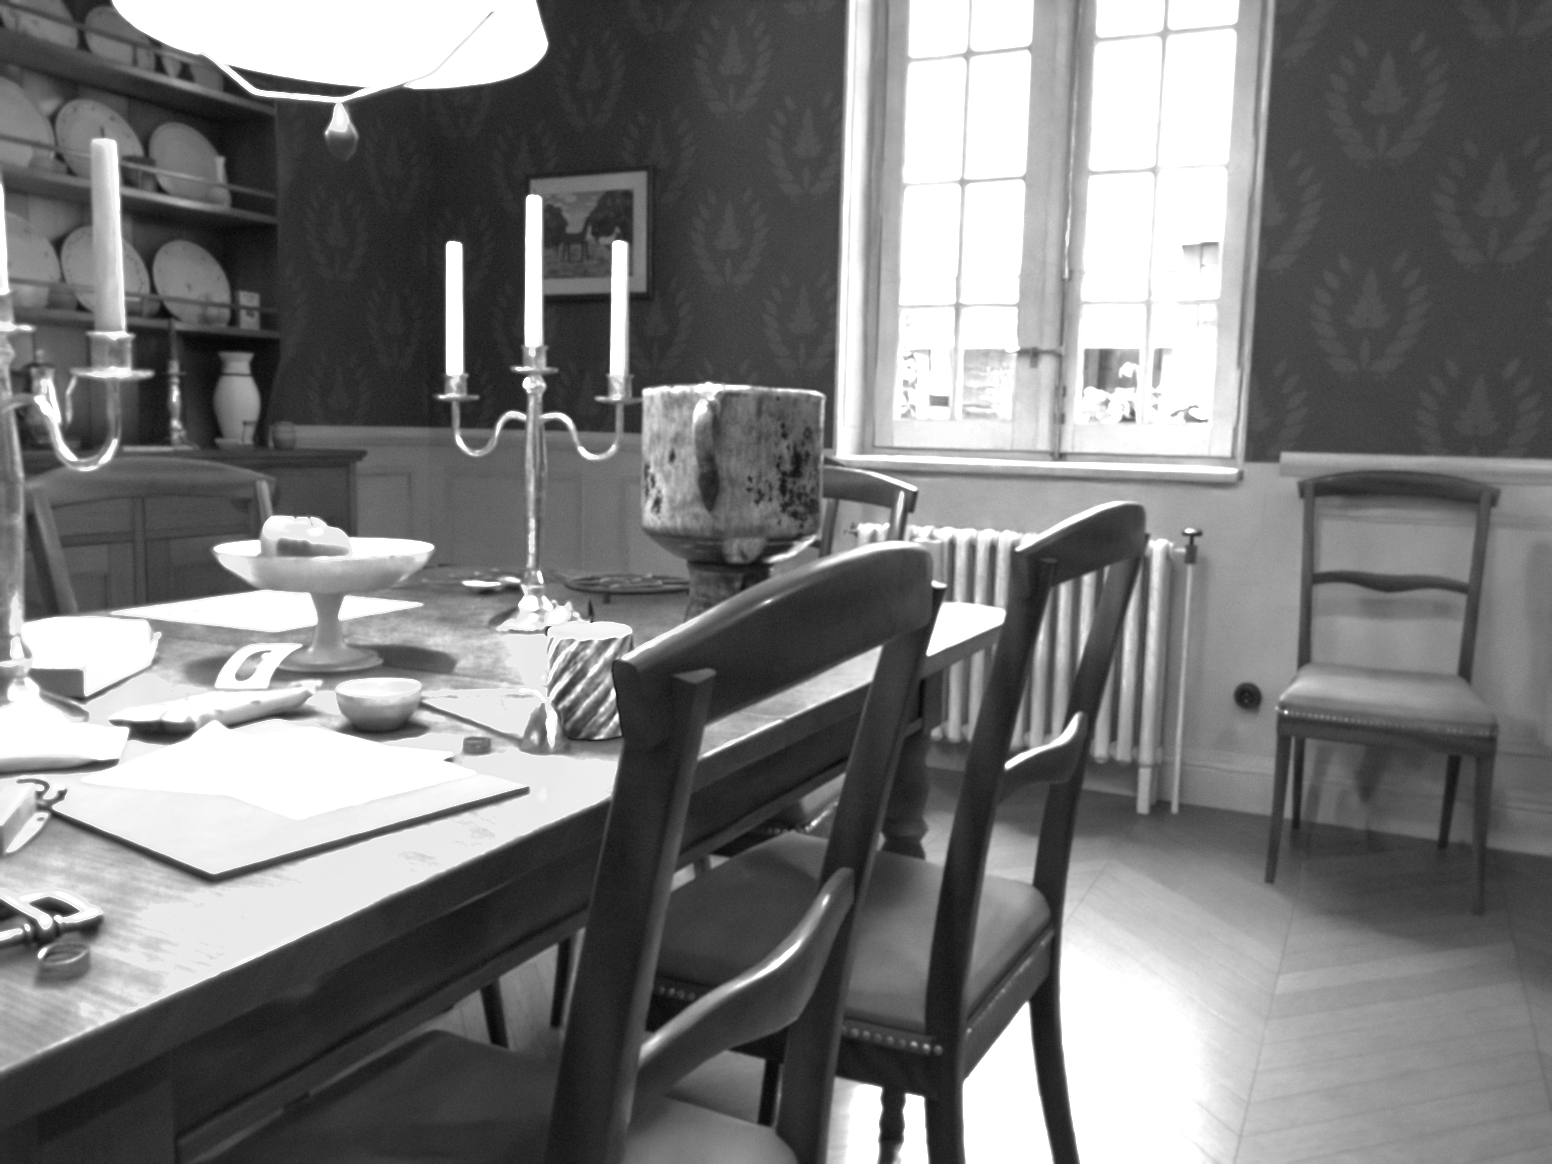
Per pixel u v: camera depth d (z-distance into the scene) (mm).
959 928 1245
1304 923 2686
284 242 3643
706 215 4038
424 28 1471
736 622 611
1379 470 3211
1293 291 3316
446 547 4619
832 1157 1780
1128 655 3406
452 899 748
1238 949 2541
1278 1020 2234
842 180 3829
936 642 1590
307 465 3464
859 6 3814
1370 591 3305
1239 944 2566
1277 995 2335
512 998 2246
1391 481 3197
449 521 4602
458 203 4456
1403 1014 2270
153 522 3048
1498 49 3067
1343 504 3313
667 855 605
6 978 588
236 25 1412
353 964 791
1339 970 2452
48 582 1768
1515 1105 1966
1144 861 3053
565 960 2142
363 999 801
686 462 1324
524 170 4322
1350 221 3242
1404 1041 2168
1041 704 3528
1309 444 3335
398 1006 831
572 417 4334
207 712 1017
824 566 685
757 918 1428
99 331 967
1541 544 3128
